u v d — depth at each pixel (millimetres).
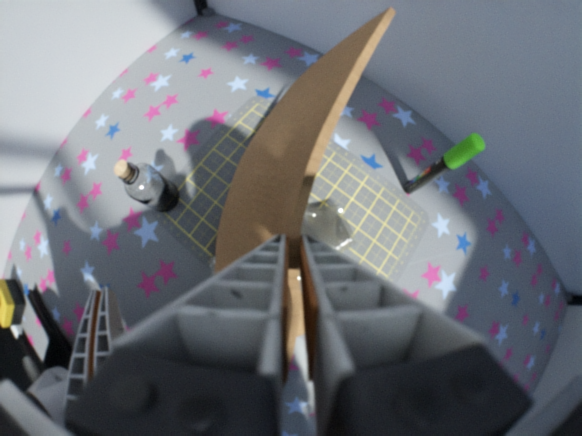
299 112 118
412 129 308
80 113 284
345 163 286
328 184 279
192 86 306
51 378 150
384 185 283
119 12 210
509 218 290
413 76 263
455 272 267
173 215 262
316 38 306
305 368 237
